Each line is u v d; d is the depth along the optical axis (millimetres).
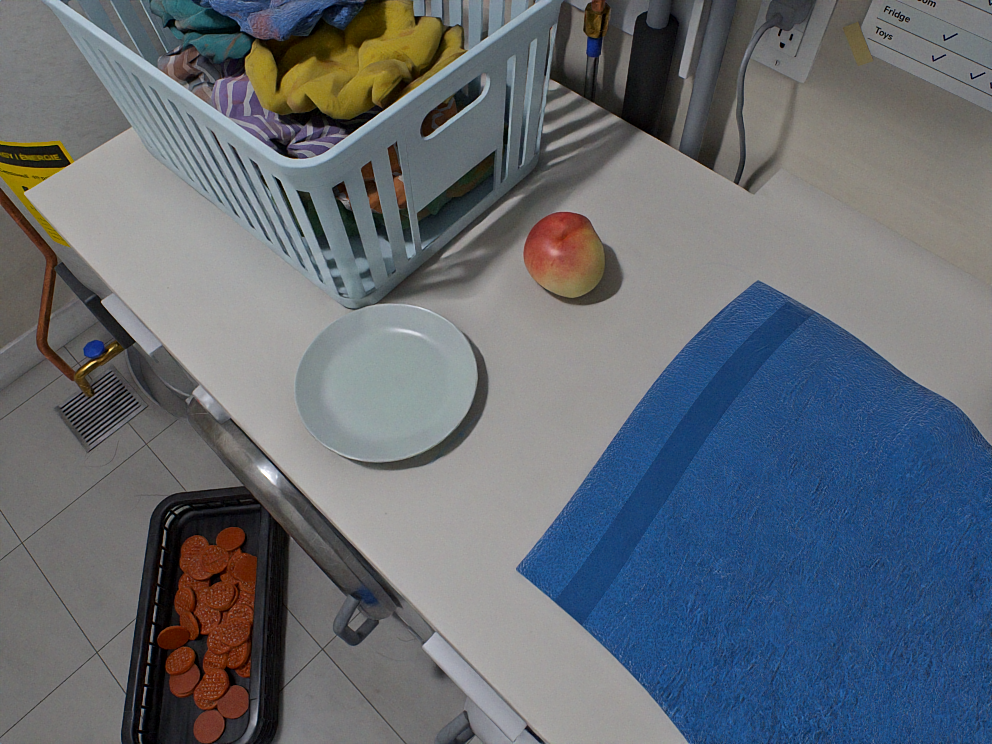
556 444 644
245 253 772
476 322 715
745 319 700
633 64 803
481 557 592
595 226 776
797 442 632
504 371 685
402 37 657
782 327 694
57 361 1566
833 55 683
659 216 781
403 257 713
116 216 808
